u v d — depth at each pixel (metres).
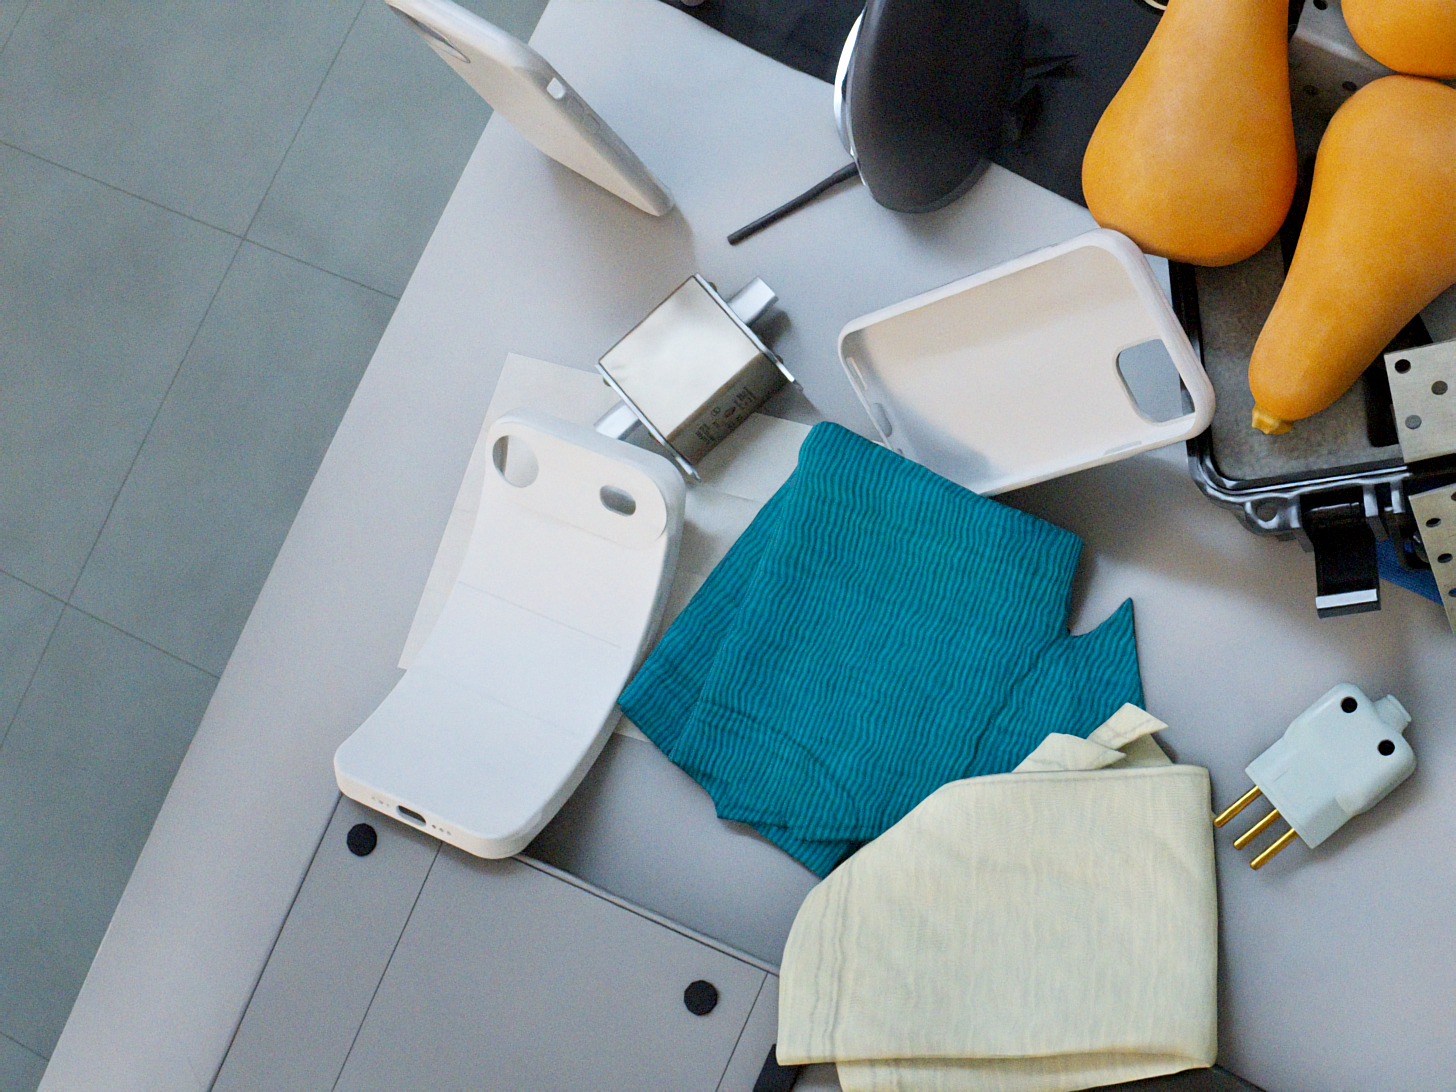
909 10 0.984
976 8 1.024
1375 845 0.922
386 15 2.088
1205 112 0.890
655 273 1.054
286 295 2.012
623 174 1.014
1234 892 0.925
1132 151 0.891
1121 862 0.921
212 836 1.000
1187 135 0.887
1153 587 0.971
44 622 1.948
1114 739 0.937
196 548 1.947
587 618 0.993
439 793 0.947
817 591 0.979
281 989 0.943
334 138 2.056
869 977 0.903
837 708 0.963
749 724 0.967
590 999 0.922
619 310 1.051
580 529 0.996
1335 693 0.925
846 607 0.976
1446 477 0.902
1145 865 0.920
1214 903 0.916
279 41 2.099
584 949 0.929
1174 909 0.911
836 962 0.908
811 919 0.923
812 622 0.976
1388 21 0.881
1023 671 0.960
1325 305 0.889
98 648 1.932
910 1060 0.889
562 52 1.100
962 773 0.950
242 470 1.964
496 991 0.929
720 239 1.054
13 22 2.161
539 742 0.970
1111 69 1.049
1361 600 0.898
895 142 0.995
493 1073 0.917
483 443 1.040
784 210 1.050
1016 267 0.921
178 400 1.997
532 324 1.056
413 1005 0.932
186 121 2.089
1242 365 0.927
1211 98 0.892
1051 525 0.970
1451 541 0.905
